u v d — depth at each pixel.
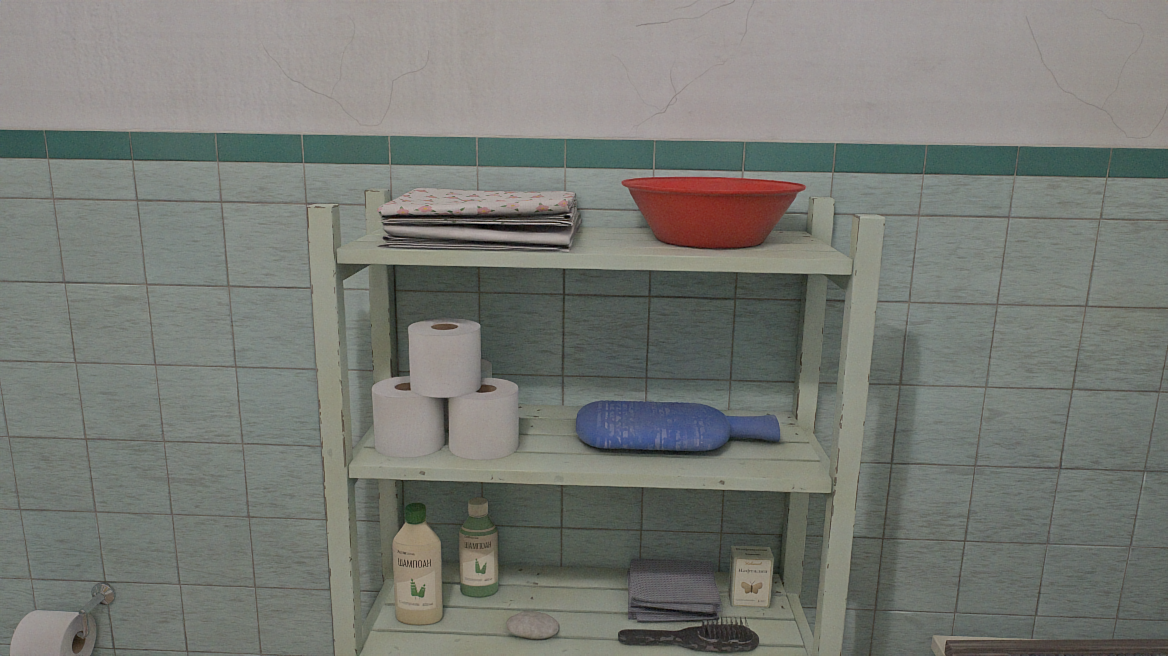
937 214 1.432
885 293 1.468
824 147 1.413
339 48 1.413
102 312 1.537
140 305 1.530
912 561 1.588
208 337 1.540
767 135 1.418
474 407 1.263
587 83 1.410
